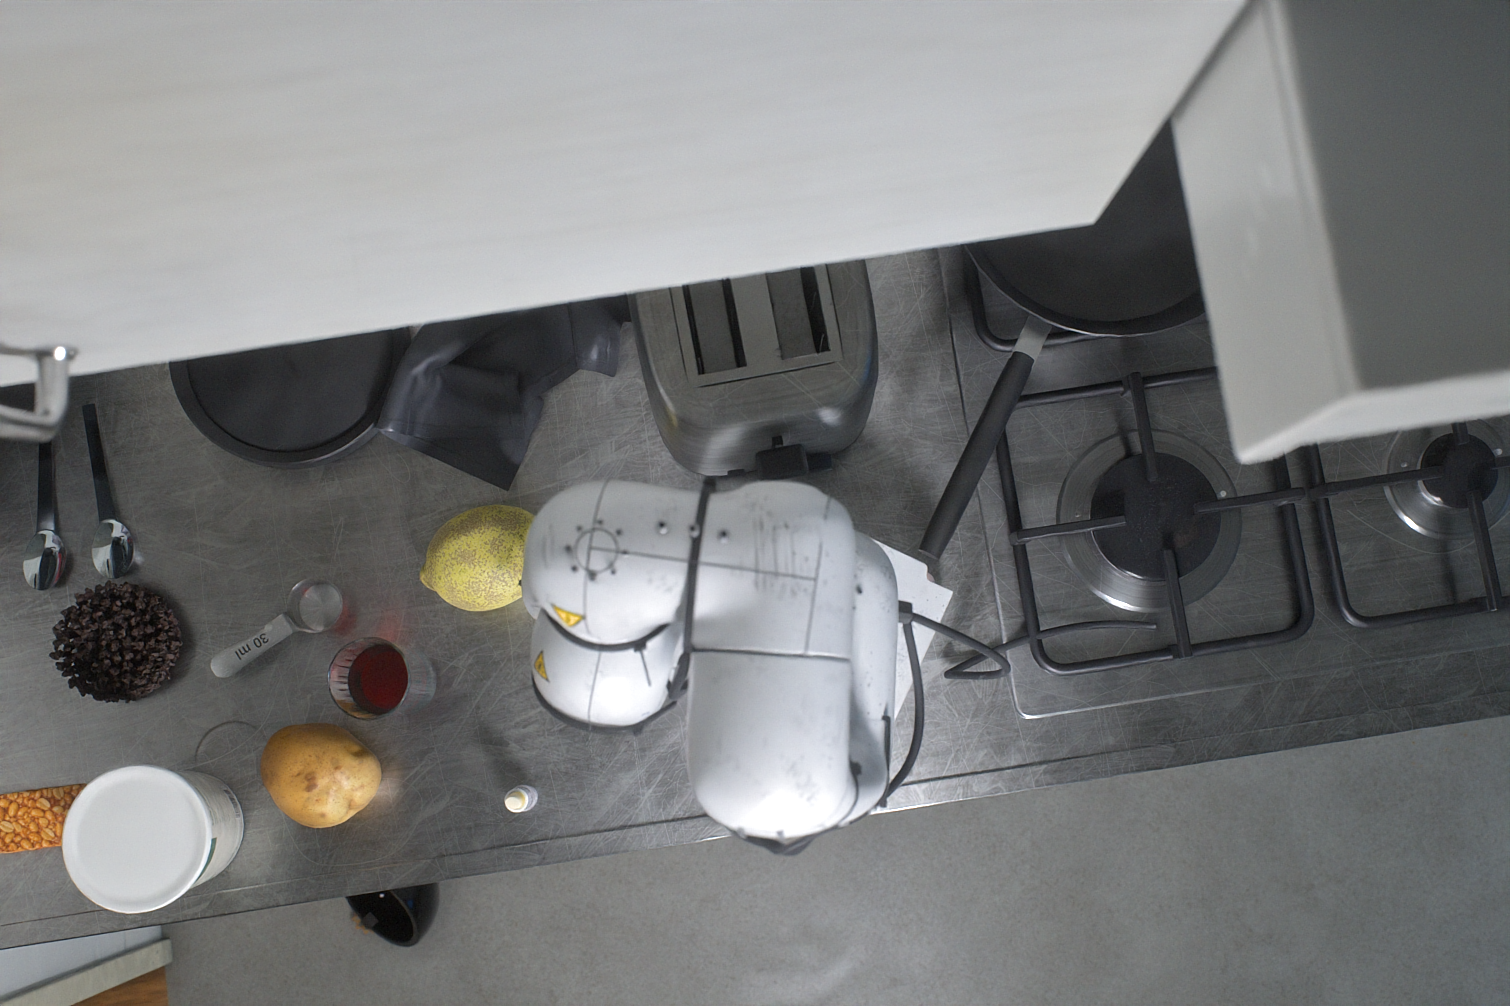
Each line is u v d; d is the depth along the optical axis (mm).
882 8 488
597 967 2139
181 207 563
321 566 1299
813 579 822
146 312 677
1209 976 2138
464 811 1276
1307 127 505
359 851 1273
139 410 1314
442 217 616
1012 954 2141
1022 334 1233
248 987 2135
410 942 2079
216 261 626
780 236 709
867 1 481
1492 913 2148
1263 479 1303
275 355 1303
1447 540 1297
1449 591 1292
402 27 452
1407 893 2151
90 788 1169
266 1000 2133
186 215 572
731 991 2135
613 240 677
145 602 1288
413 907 2038
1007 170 665
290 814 1223
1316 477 1287
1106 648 1286
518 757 1281
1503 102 505
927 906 2148
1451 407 549
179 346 736
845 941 2143
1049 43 536
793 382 1124
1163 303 1270
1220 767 2171
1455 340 496
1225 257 597
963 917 2147
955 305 1319
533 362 1307
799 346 1197
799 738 812
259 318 711
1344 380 502
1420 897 2151
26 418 662
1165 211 1280
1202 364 1314
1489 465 1279
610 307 1303
